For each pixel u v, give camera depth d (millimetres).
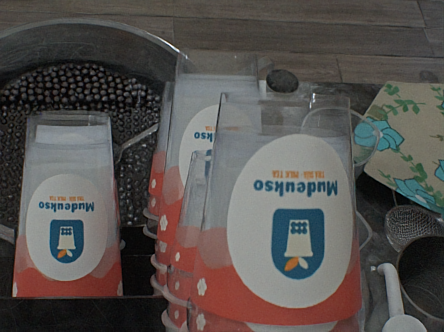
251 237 345
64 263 550
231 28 2342
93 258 558
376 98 1119
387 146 1049
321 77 2265
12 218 865
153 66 994
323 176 345
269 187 342
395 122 1094
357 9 2474
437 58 2384
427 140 1082
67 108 975
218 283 354
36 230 552
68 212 549
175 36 2289
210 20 2352
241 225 347
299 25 2391
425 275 822
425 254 794
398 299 570
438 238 773
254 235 344
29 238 556
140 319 536
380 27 2436
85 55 1009
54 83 982
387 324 546
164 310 538
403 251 758
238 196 348
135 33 981
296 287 342
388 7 2502
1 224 861
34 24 966
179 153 568
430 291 835
